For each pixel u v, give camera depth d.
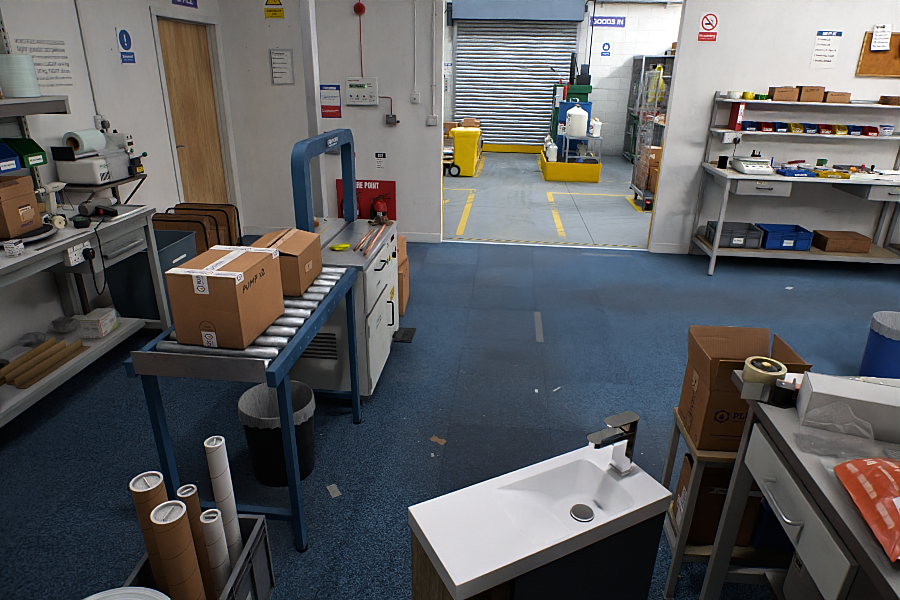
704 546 1.852
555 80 11.608
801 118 5.044
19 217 2.486
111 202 3.097
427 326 3.905
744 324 4.033
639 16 11.071
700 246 5.248
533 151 12.170
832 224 5.369
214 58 5.186
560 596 1.311
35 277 3.255
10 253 2.321
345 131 3.063
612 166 10.758
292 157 2.464
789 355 1.663
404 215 5.723
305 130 5.490
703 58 4.937
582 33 11.281
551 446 2.679
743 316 4.167
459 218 6.750
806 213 5.354
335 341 2.775
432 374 3.293
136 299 3.538
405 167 5.539
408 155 5.493
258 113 5.469
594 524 1.283
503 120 12.000
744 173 4.661
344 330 2.748
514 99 11.816
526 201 7.701
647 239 6.058
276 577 1.955
